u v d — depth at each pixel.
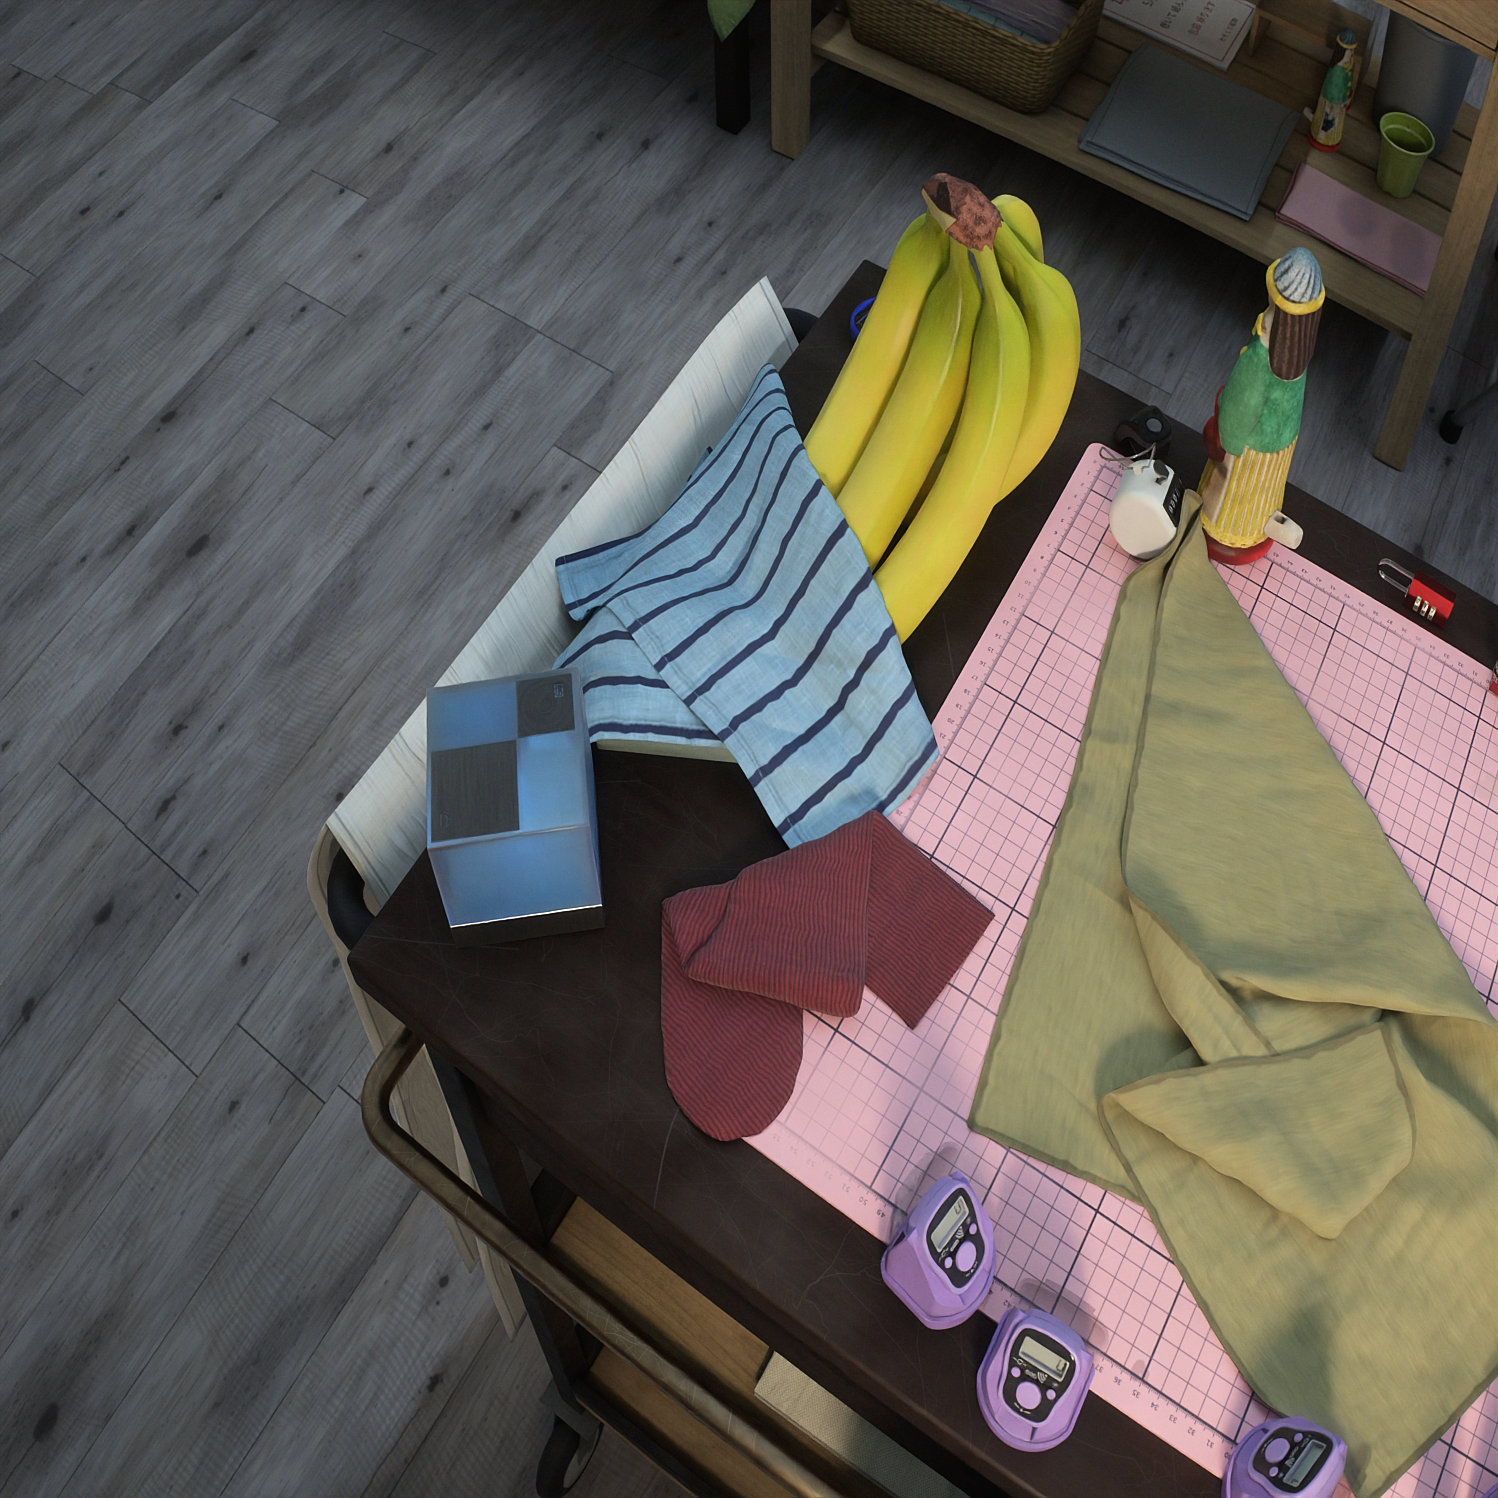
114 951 1.729
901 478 0.827
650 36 2.663
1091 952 0.744
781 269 2.315
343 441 2.148
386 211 2.420
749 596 0.840
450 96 2.585
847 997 0.719
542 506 2.071
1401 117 2.123
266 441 2.154
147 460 2.144
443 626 1.968
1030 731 0.814
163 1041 1.669
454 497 2.085
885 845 0.775
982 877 0.769
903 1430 0.763
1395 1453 0.609
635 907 0.767
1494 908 0.749
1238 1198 0.674
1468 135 2.243
